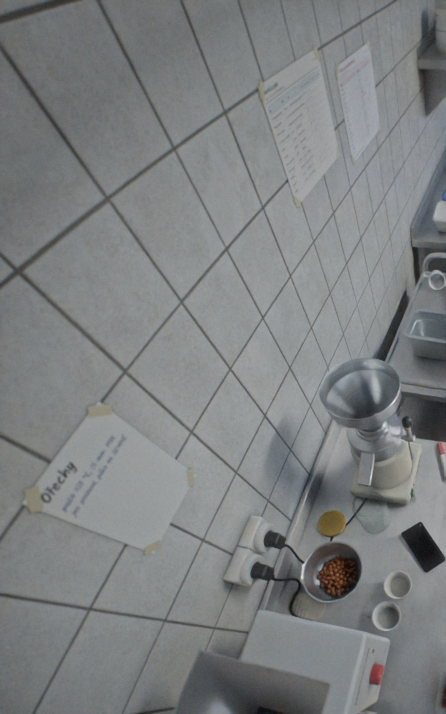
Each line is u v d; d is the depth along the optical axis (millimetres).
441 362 1382
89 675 460
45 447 380
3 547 351
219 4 486
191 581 638
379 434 861
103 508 457
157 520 546
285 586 953
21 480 361
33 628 387
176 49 441
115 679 501
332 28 774
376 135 1122
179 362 547
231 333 650
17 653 372
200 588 663
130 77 394
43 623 398
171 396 542
